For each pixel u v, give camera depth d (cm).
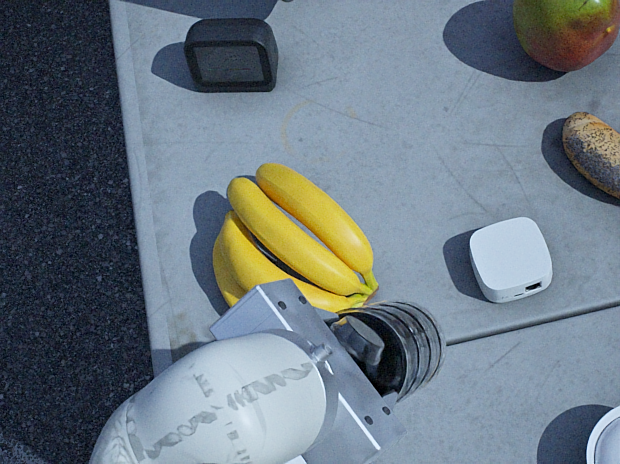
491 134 119.1
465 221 115.1
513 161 117.3
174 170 123.2
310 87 125.3
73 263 206.7
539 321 109.5
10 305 204.8
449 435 105.5
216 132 124.6
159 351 114.0
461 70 123.2
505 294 108.7
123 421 64.5
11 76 228.3
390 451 105.7
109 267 205.1
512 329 109.9
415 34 126.3
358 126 122.1
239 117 125.0
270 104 125.1
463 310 110.9
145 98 128.1
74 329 200.6
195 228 119.6
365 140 121.2
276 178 112.1
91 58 227.1
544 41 114.2
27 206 213.7
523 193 115.5
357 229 107.9
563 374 106.4
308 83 125.6
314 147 121.8
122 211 210.0
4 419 195.0
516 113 119.8
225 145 123.7
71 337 200.0
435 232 115.1
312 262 106.4
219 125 124.9
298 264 106.8
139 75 129.7
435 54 124.7
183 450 61.2
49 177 215.9
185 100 127.1
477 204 115.7
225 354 62.1
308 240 107.1
